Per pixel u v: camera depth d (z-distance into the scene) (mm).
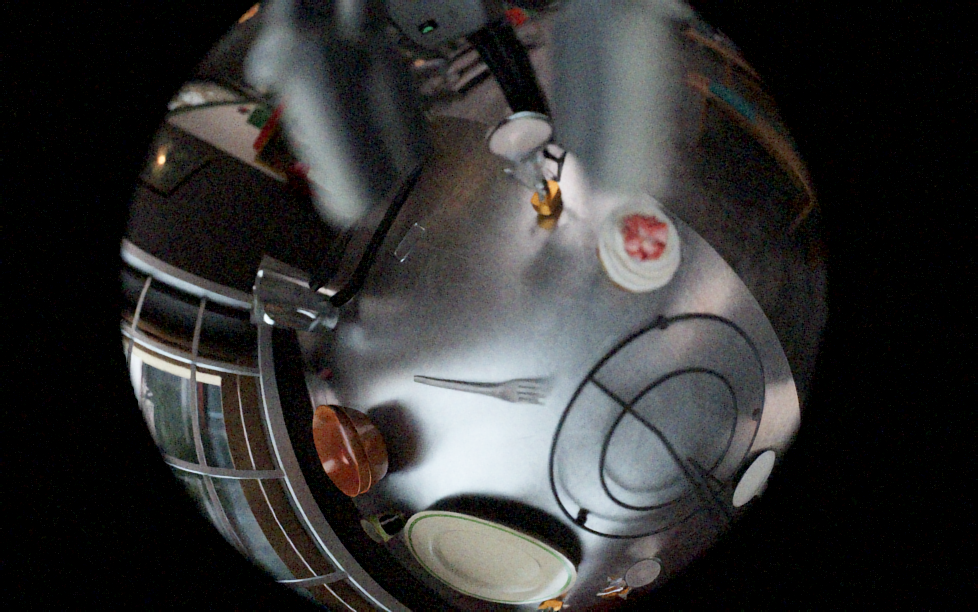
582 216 185
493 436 172
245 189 476
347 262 371
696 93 635
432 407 210
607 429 129
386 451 200
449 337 222
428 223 282
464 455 178
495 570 97
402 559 130
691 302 119
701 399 93
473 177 265
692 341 112
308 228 723
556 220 197
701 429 82
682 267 129
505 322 197
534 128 131
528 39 1575
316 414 212
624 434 120
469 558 117
